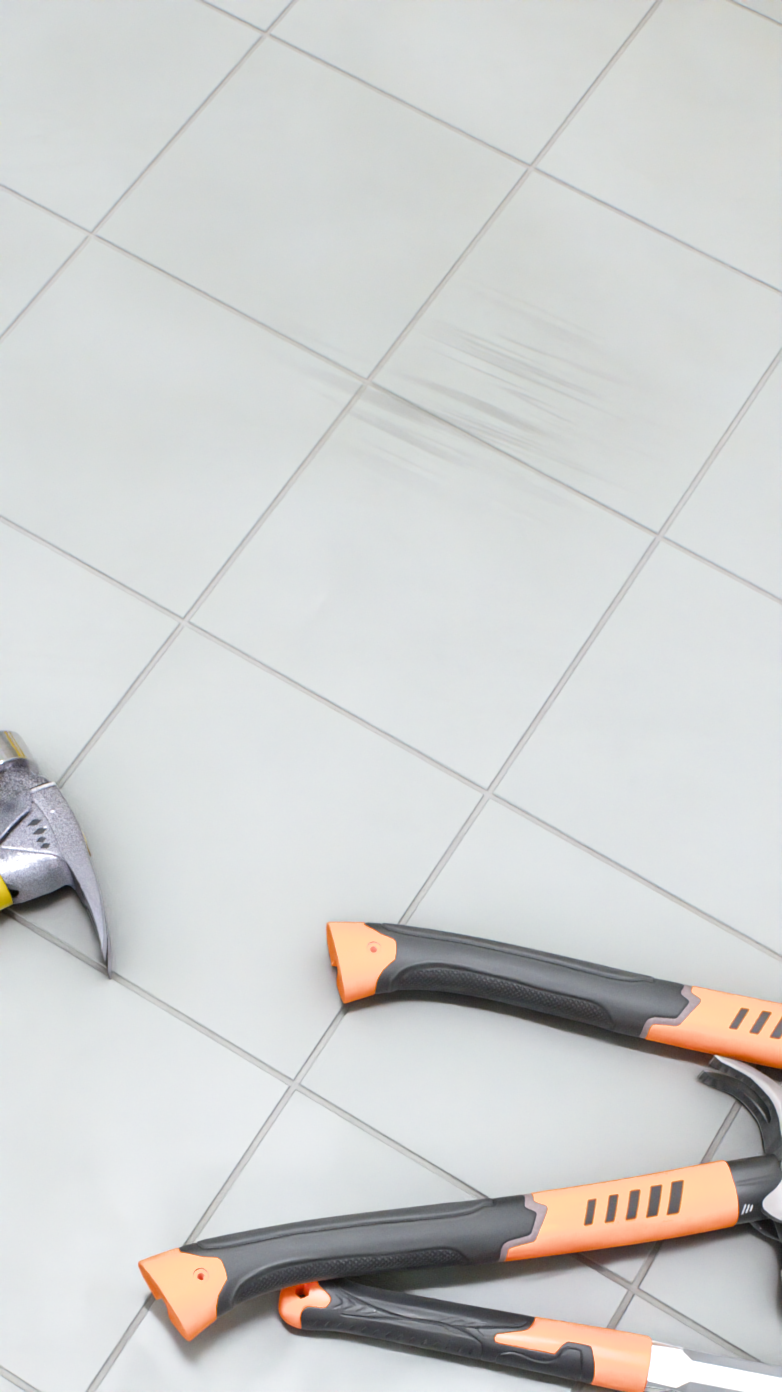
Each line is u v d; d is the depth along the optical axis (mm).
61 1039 747
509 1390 706
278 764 795
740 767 804
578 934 773
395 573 831
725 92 940
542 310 887
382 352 874
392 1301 694
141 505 838
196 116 921
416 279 890
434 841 786
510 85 936
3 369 861
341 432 857
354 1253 675
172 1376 702
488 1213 686
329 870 779
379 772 796
